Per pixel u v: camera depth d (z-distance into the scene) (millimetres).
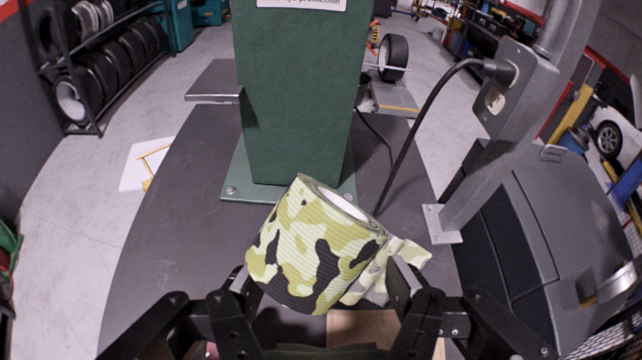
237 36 259
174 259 349
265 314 315
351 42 271
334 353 59
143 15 2649
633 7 1662
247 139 378
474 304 73
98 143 1647
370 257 107
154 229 378
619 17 2237
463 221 411
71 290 807
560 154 620
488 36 2693
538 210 438
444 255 407
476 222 584
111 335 227
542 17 2236
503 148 287
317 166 425
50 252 895
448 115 2428
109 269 992
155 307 68
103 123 1837
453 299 85
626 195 1646
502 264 454
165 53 2826
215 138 559
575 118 1957
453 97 2752
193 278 334
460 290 359
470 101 2763
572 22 143
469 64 214
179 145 531
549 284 316
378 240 103
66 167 1401
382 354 57
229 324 62
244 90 315
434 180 1751
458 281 371
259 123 356
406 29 4847
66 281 827
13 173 916
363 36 265
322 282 98
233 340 55
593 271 319
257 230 412
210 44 3240
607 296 191
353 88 317
